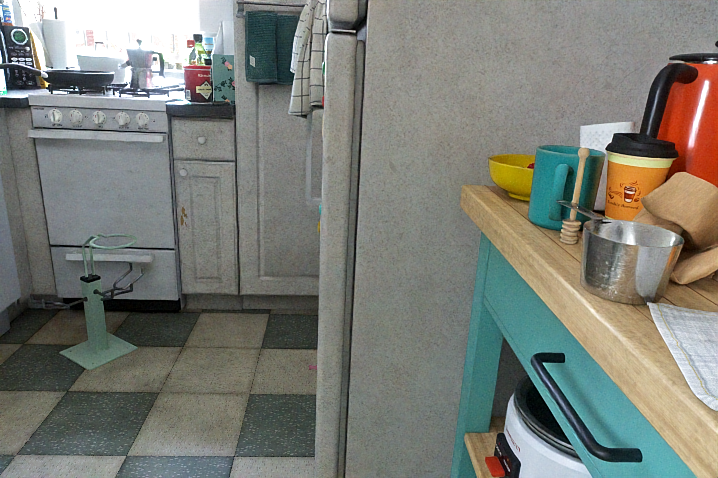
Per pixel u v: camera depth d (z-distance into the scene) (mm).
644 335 408
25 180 2099
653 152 618
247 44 1926
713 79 707
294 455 1553
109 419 1665
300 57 1470
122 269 2226
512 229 662
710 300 478
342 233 996
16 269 2070
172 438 1596
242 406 1758
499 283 792
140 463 1494
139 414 1695
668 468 395
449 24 887
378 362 1089
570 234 613
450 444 1163
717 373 354
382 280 1030
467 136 948
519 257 622
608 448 431
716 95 708
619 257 448
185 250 2247
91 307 1946
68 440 1567
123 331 2189
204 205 2188
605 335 427
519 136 953
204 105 2019
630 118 951
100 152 2068
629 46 912
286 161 2146
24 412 1677
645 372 373
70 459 1495
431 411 1133
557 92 931
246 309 2433
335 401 1114
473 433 956
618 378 406
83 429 1615
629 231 510
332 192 970
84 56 2221
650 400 366
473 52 903
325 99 923
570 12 890
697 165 730
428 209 989
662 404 353
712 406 320
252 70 1946
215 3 2504
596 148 735
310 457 1548
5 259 1997
